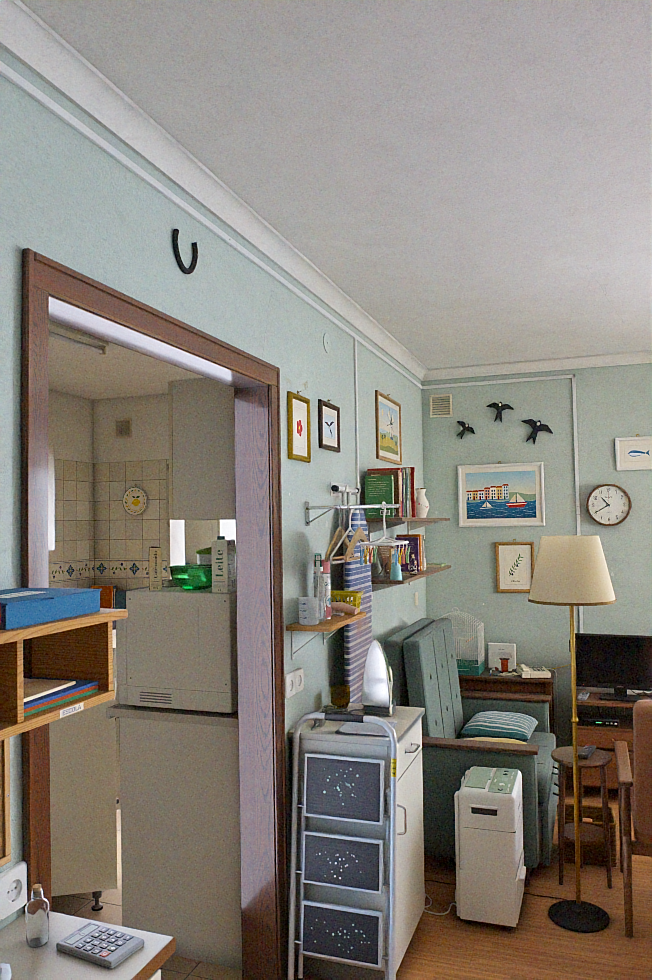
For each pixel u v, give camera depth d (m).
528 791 3.197
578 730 4.228
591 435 4.608
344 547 3.232
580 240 2.670
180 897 2.737
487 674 4.539
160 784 2.782
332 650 3.144
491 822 2.885
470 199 2.316
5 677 1.166
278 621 2.585
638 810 2.805
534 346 4.312
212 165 2.067
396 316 3.637
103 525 5.806
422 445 4.964
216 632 2.745
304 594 2.861
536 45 1.555
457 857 2.931
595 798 4.223
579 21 1.478
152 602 2.842
